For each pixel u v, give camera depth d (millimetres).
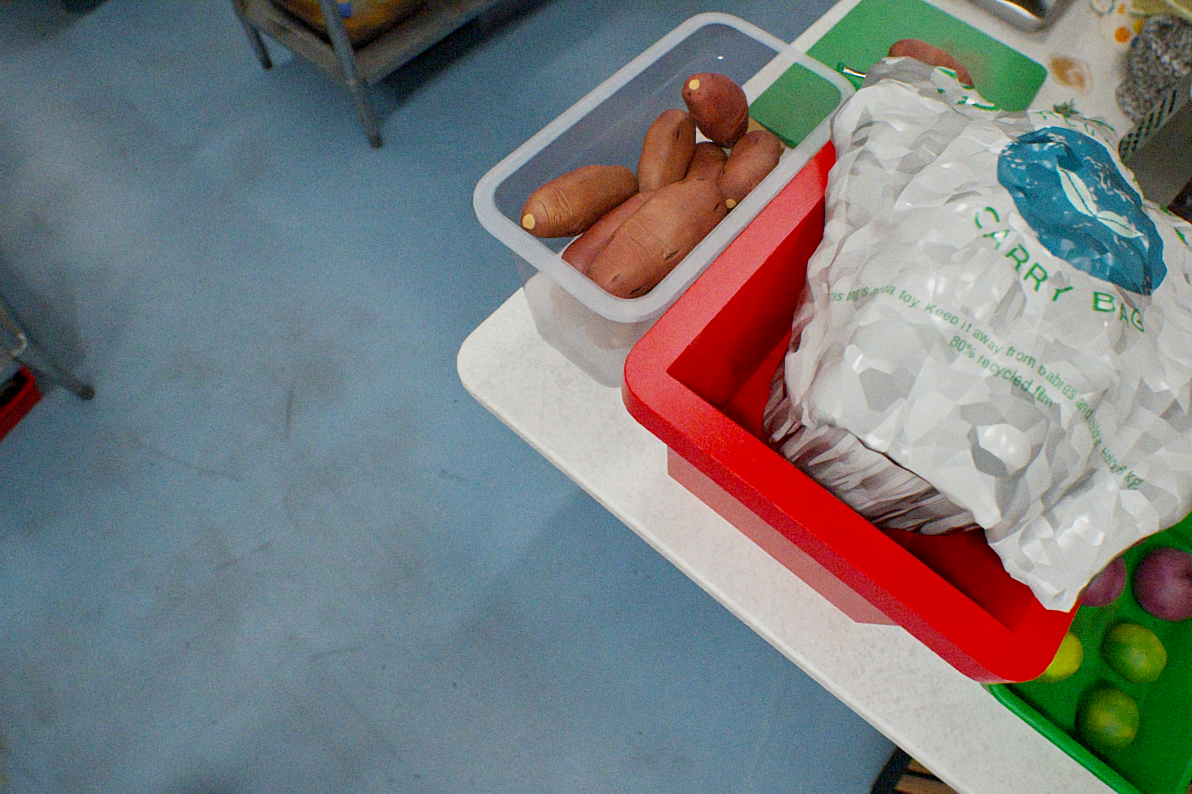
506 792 1114
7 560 1235
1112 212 356
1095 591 525
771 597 562
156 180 1674
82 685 1145
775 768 1144
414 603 1247
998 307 337
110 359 1443
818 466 454
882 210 402
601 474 604
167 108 1791
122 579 1237
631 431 623
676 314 424
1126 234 354
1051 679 503
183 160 1705
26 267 1546
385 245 1600
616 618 1249
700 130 618
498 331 665
